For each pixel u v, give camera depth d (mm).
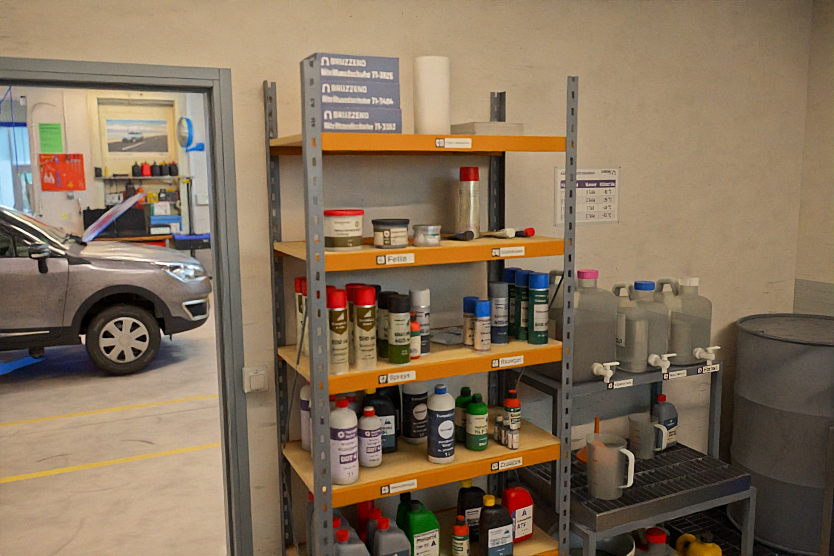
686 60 2925
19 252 6943
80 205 11560
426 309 2151
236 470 2316
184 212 12237
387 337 2105
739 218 3169
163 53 2073
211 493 4080
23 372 6680
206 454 4655
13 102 16538
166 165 11940
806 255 3314
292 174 2280
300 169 2289
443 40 2448
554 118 2683
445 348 2248
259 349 2304
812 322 3121
